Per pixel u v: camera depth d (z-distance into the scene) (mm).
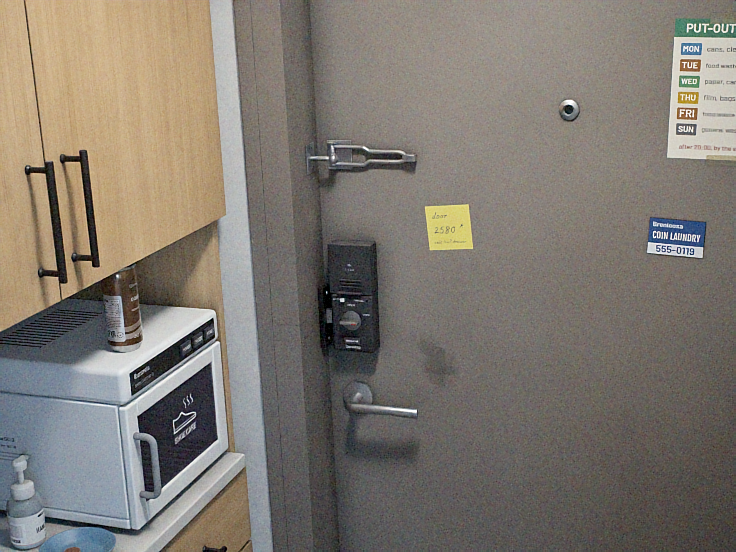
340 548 2193
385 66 1897
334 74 1931
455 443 2047
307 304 1973
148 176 1668
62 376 1704
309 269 1973
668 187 1796
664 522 1954
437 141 1902
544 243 1889
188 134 1773
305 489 2034
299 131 1899
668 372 1879
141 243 1660
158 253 1956
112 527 1774
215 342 1942
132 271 1717
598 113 1801
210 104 1835
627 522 1977
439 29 1849
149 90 1657
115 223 1592
